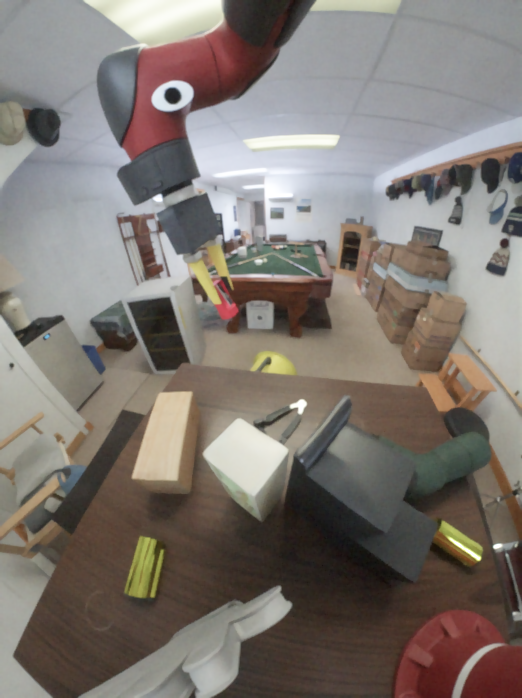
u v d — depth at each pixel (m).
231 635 0.104
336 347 2.166
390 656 0.122
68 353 1.419
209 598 0.210
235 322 2.405
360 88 0.764
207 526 0.301
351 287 3.753
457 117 0.748
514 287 0.876
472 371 1.080
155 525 0.296
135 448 0.424
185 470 0.340
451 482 0.308
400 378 1.731
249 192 6.594
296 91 0.888
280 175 3.780
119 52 0.077
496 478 0.871
